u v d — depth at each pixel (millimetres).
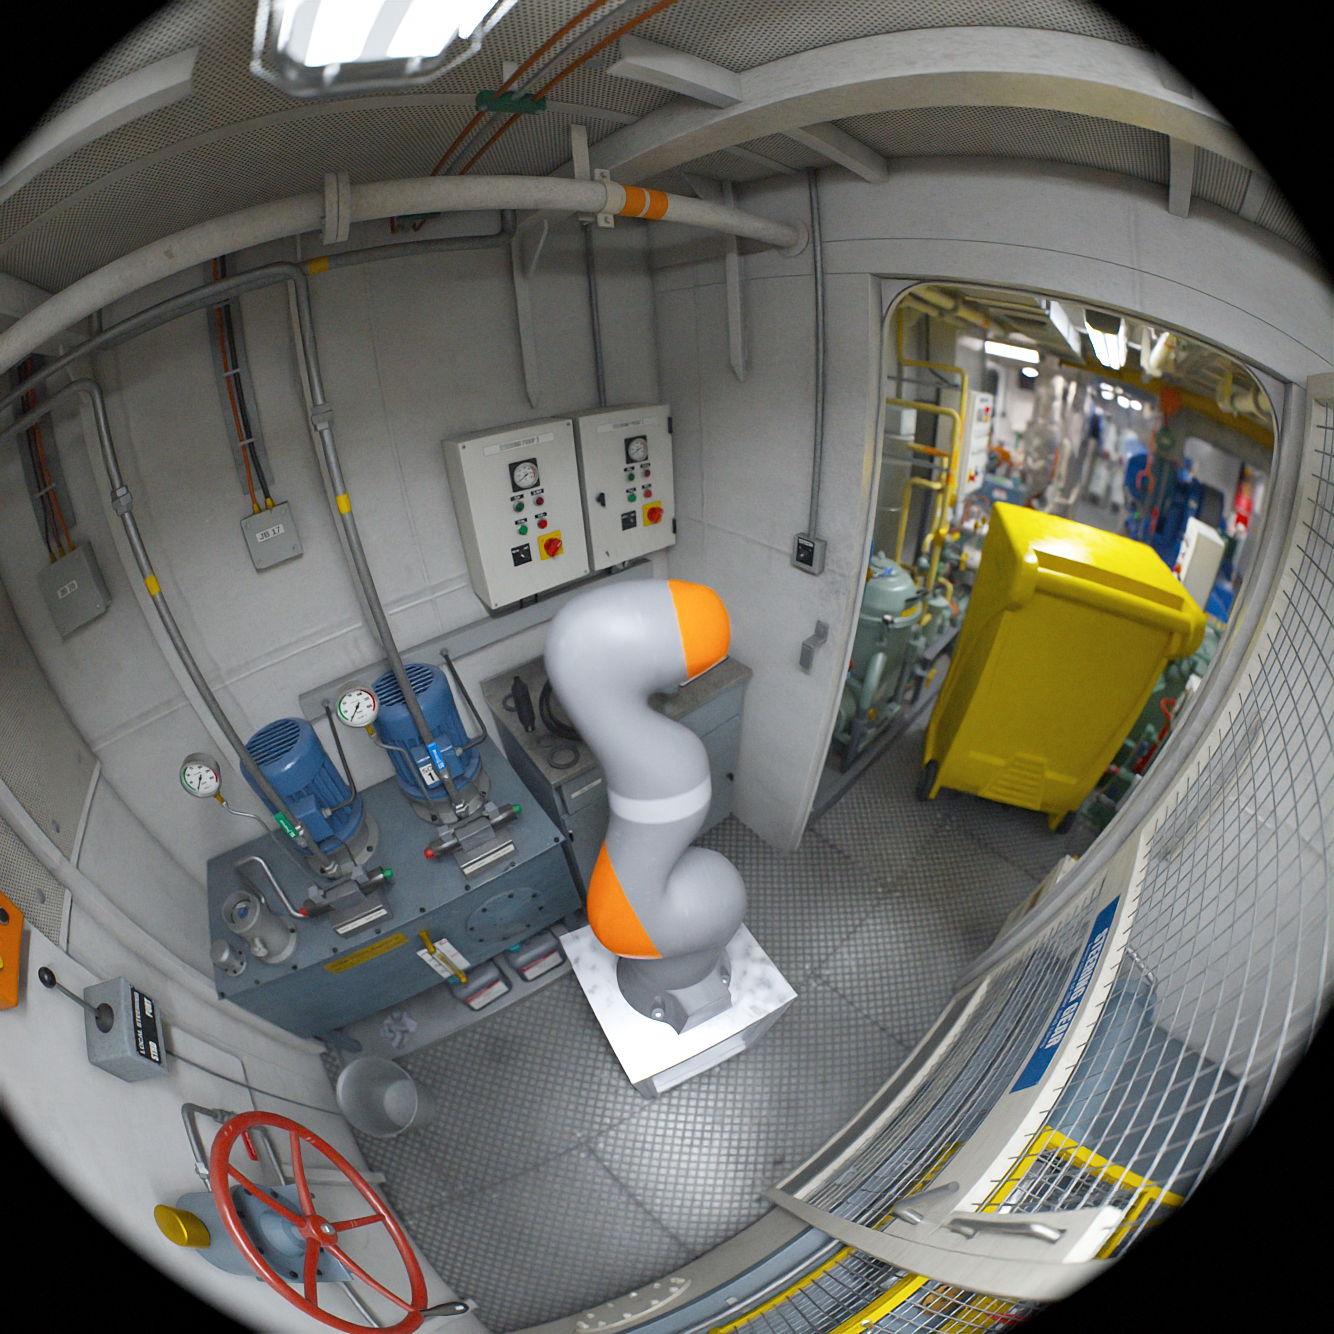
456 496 1154
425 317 941
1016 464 4007
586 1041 1252
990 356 3345
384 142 425
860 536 1096
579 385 1268
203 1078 446
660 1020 772
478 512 1104
